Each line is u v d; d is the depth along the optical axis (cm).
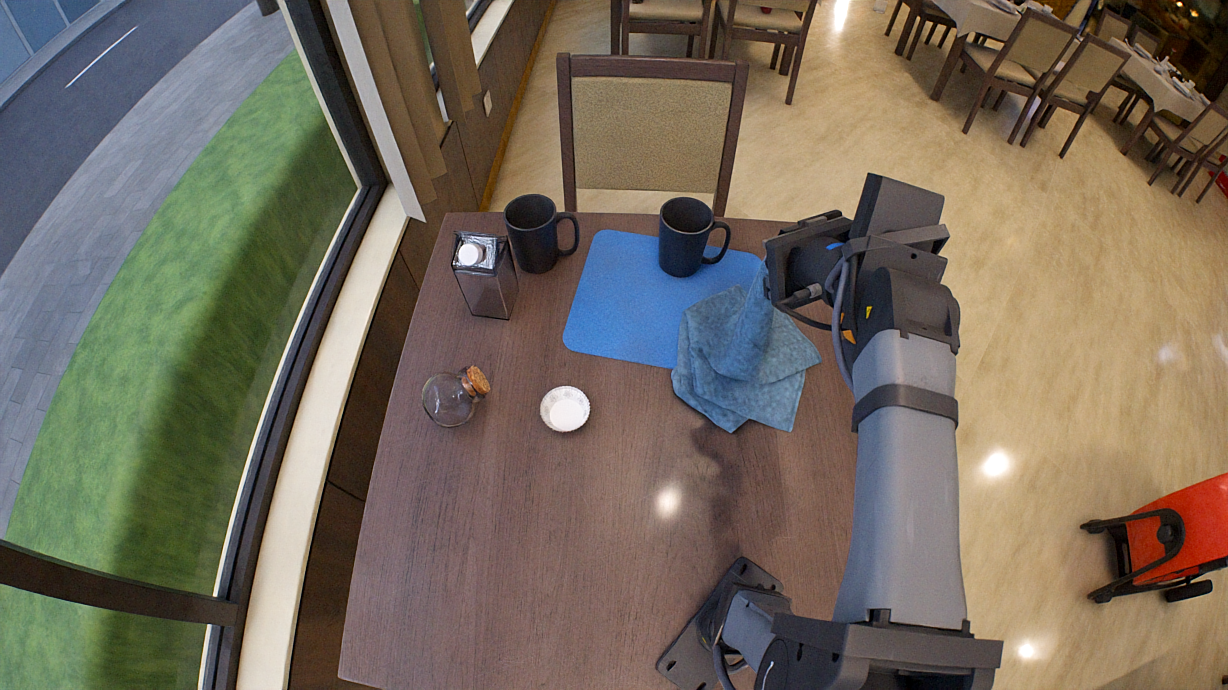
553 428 68.7
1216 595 92.6
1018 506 129.0
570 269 87.1
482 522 63.1
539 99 251.3
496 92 200.7
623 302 82.7
